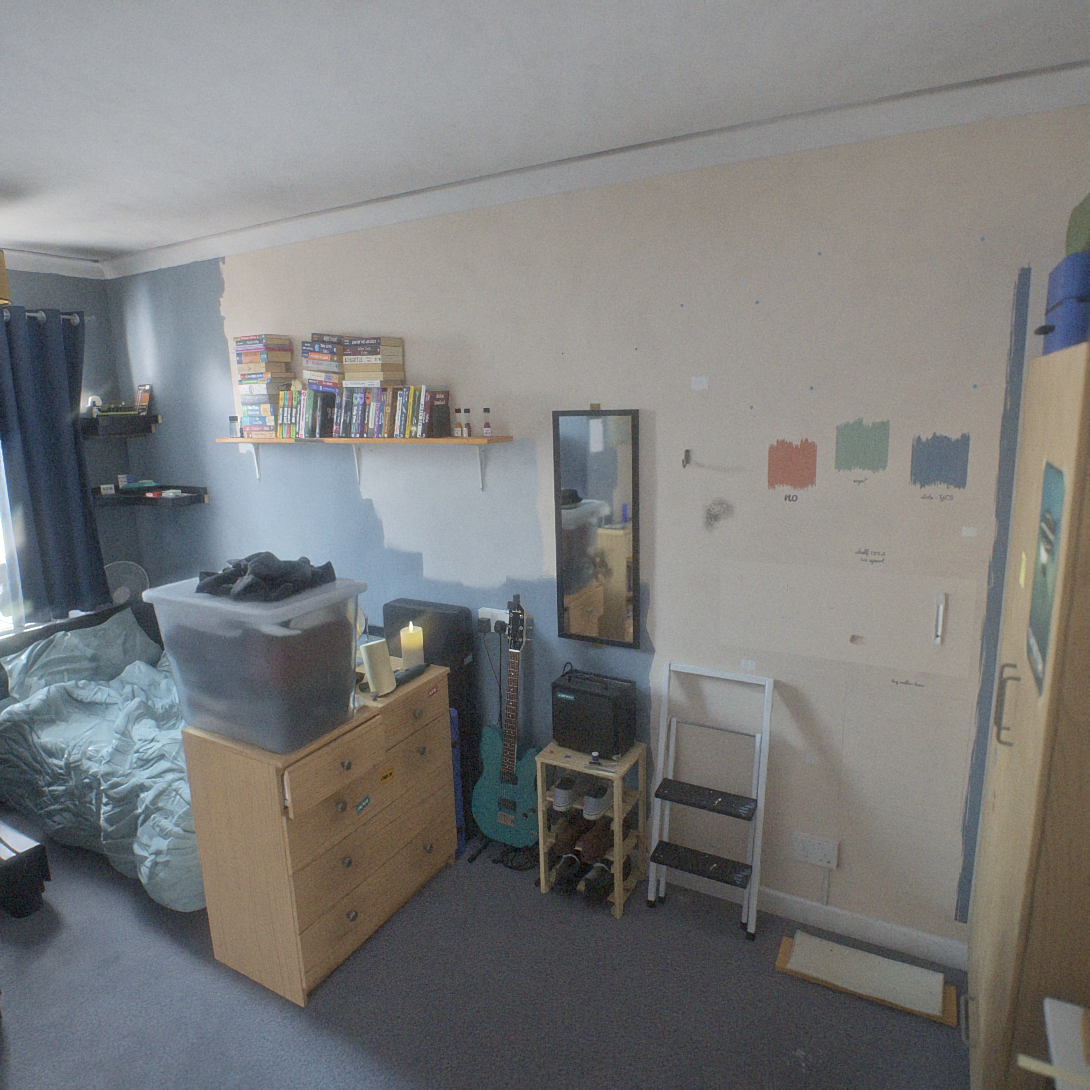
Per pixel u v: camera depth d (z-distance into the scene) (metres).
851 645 2.239
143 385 3.744
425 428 2.685
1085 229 1.537
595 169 2.343
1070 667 1.197
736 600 2.395
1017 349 1.891
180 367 3.577
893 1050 1.962
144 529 3.977
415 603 2.946
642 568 2.541
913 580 2.119
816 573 2.252
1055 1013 1.247
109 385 3.816
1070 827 1.238
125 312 3.719
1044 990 1.304
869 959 2.255
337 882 2.244
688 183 2.228
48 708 3.058
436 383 2.831
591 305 2.458
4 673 3.349
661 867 2.573
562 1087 1.894
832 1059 1.945
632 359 2.421
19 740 3.005
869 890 2.347
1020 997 1.327
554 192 2.443
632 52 1.600
